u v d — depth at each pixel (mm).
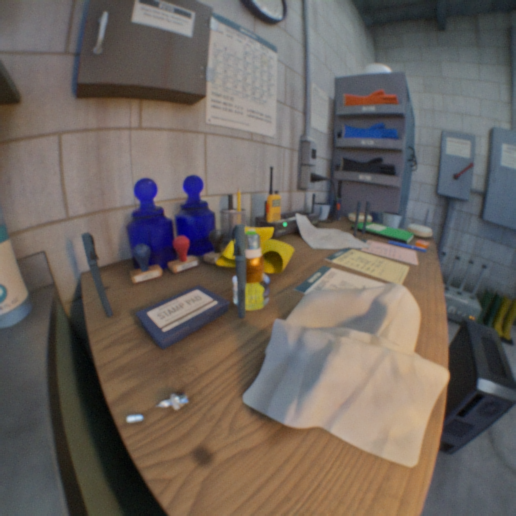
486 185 1153
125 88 297
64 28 155
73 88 246
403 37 1112
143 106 389
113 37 206
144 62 282
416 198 1767
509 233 1114
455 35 751
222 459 114
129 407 144
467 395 436
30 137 221
